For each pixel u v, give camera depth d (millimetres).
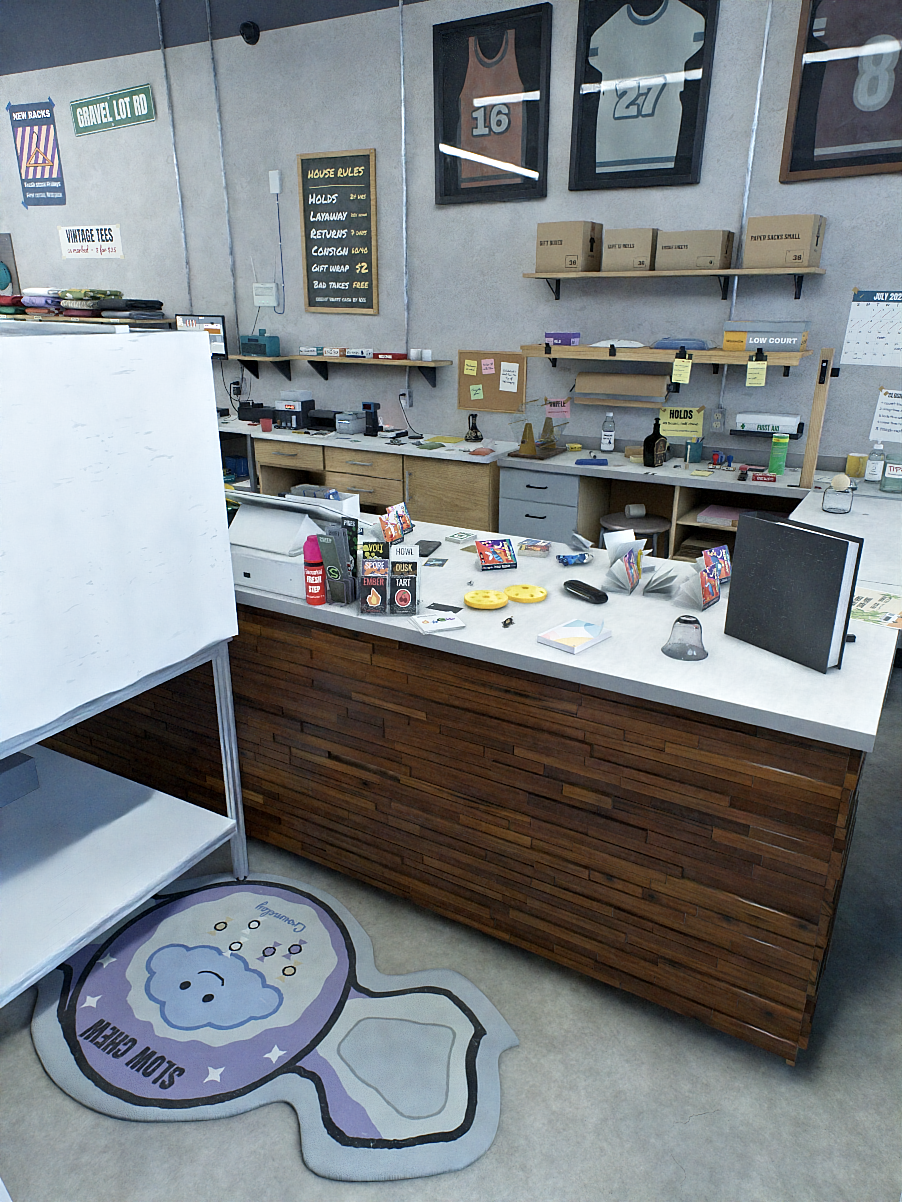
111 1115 1789
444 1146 1716
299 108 4695
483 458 4191
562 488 4044
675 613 2097
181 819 2401
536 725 1912
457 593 2232
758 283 3790
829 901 1678
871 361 3658
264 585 2232
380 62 4381
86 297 5494
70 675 1797
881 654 1862
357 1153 1702
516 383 4508
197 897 2410
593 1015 2039
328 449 4697
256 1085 1844
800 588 1772
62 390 1669
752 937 1789
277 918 2329
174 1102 1808
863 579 2361
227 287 5324
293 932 2278
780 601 1821
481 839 2088
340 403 5148
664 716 1735
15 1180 1673
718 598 2175
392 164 4512
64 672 1780
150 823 2383
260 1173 1679
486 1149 1717
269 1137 1747
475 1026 1990
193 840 2309
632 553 2281
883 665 1806
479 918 2179
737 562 1900
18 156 5904
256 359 5122
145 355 1821
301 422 5016
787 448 3931
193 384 1958
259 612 2265
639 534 4000
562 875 1991
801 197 3614
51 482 1683
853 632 1984
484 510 4303
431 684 2030
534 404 4503
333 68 4523
